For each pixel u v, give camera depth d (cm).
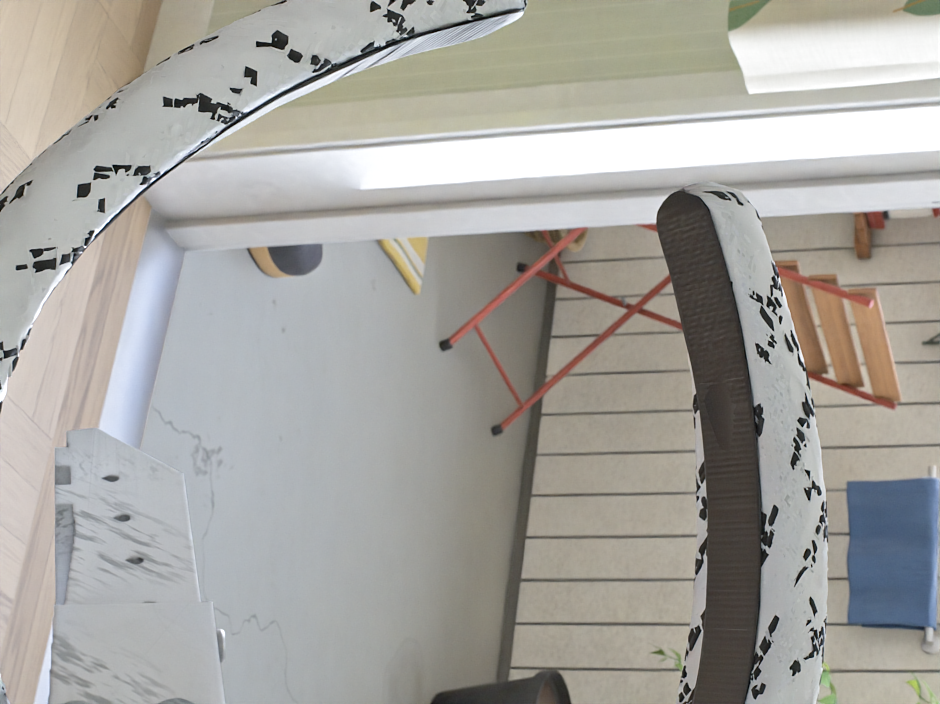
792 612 29.4
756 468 30.5
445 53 238.8
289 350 294.3
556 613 385.9
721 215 31.0
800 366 30.7
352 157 237.3
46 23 229.2
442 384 360.3
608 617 382.0
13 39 222.1
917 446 380.8
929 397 384.2
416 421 346.3
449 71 237.1
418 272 347.2
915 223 405.1
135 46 250.5
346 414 315.1
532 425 411.4
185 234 256.1
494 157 233.3
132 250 248.1
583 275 424.3
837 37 196.1
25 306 24.1
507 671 384.8
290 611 291.0
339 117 237.2
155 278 252.4
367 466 323.0
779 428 30.2
